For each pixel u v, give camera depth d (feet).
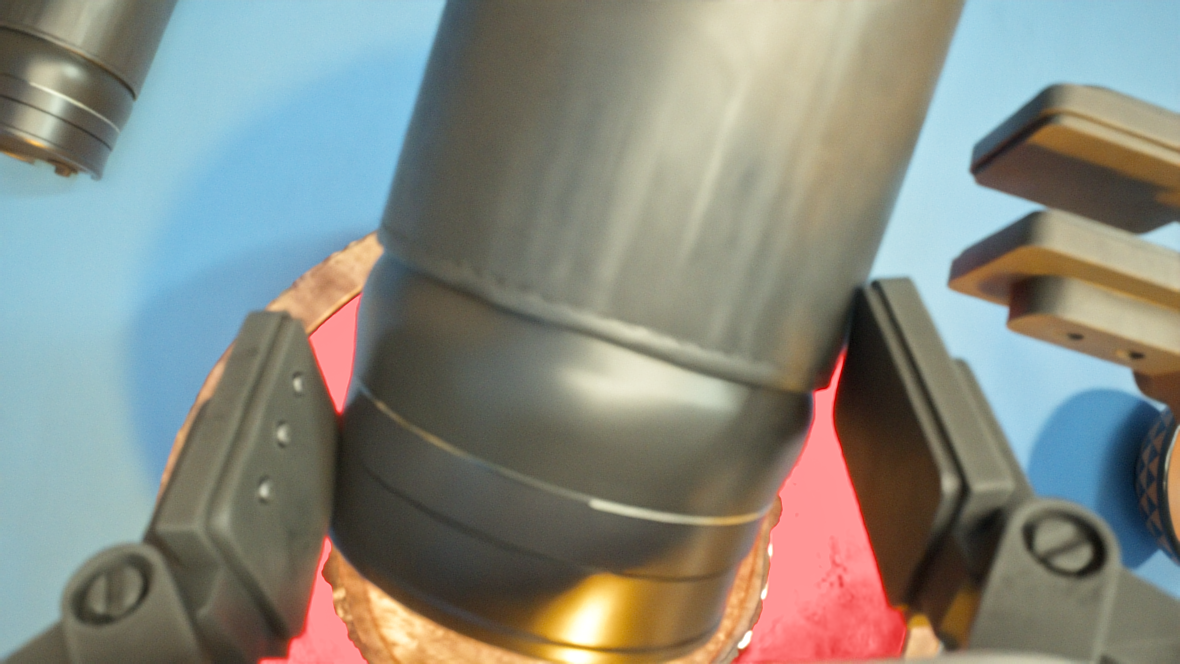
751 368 0.345
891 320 0.353
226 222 1.404
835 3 0.312
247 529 0.309
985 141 0.472
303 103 1.449
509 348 0.335
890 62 0.333
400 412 0.365
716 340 0.334
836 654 1.426
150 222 1.372
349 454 0.401
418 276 0.367
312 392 0.390
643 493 0.347
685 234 0.321
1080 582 0.257
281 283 1.422
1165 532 1.651
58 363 1.321
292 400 0.364
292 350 0.367
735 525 0.387
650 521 0.355
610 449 0.337
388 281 0.380
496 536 0.349
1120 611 0.267
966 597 0.291
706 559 0.380
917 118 0.368
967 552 0.289
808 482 1.506
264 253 1.417
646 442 0.338
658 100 0.312
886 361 0.345
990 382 1.778
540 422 0.334
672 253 0.322
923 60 0.350
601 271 0.323
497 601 0.356
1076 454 1.830
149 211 1.372
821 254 0.346
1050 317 0.412
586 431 0.334
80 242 1.341
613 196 0.318
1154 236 1.936
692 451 0.346
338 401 1.295
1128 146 0.398
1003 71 1.845
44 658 0.271
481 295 0.337
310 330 1.125
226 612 0.299
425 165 0.362
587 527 0.348
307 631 1.268
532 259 0.327
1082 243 0.384
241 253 1.408
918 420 0.311
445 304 0.351
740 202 0.322
